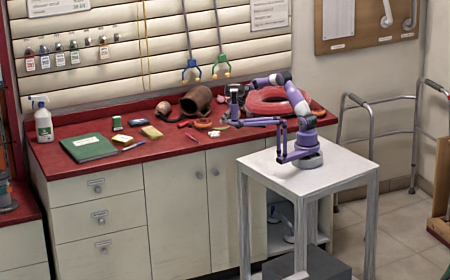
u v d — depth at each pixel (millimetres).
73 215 4184
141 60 4531
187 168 4320
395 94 5300
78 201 4165
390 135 5405
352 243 5024
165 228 4405
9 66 4284
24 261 4293
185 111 4585
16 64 4332
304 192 3863
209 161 4351
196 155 4311
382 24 5044
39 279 4363
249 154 4423
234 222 4549
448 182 5013
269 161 4157
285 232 4937
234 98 3738
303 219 3905
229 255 4618
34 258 4307
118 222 4291
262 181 4057
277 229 4970
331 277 4277
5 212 4210
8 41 4295
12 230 4205
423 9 5140
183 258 4516
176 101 4749
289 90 4045
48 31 4330
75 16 4352
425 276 4687
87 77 4499
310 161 4050
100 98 4571
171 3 4516
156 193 4308
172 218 4398
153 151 4229
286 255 4470
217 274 4717
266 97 4703
